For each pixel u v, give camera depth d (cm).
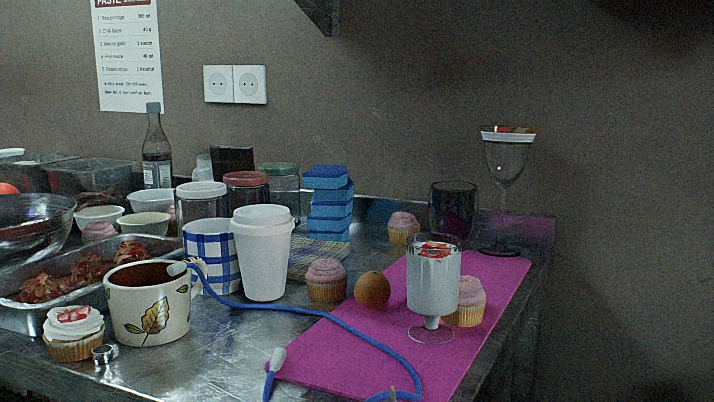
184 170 146.5
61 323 66.2
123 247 91.4
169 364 66.4
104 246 94.8
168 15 138.6
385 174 122.5
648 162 100.2
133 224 104.6
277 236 80.5
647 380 107.8
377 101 119.8
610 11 97.9
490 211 110.3
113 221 112.5
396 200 118.5
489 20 106.8
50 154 151.2
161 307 69.5
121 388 61.6
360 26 118.0
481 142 112.2
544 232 106.7
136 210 121.4
